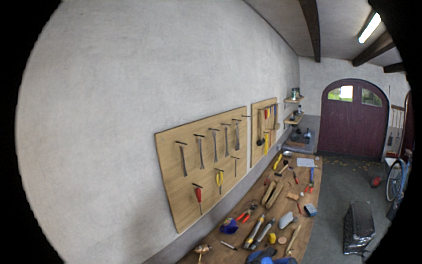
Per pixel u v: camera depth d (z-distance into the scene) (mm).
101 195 465
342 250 1152
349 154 3729
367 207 1354
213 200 1047
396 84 2003
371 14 572
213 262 816
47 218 241
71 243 304
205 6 782
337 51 2477
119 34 449
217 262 814
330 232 1567
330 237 1479
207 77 890
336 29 1379
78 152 395
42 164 269
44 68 242
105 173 483
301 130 3397
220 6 894
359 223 1176
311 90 3871
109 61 448
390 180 1912
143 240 618
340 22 1128
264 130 1708
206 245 897
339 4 757
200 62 827
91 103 422
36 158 248
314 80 3744
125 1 415
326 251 1276
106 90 462
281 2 1085
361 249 913
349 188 2359
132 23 478
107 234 464
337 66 3221
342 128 3775
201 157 833
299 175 1747
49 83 274
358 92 3206
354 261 838
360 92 3162
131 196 577
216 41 913
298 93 2738
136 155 593
